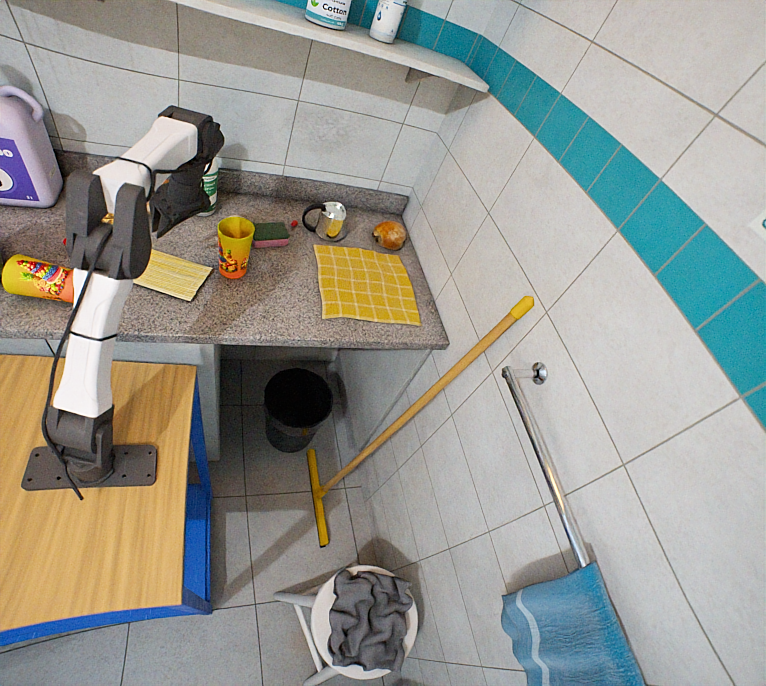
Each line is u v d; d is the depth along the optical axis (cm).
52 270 65.2
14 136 68.0
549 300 70.5
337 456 166.7
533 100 73.0
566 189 66.2
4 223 75.0
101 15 68.9
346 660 84.2
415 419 118.6
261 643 113.8
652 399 50.9
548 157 70.0
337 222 104.1
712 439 42.7
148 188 46.5
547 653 51.9
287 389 158.2
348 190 118.1
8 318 63.3
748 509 38.4
